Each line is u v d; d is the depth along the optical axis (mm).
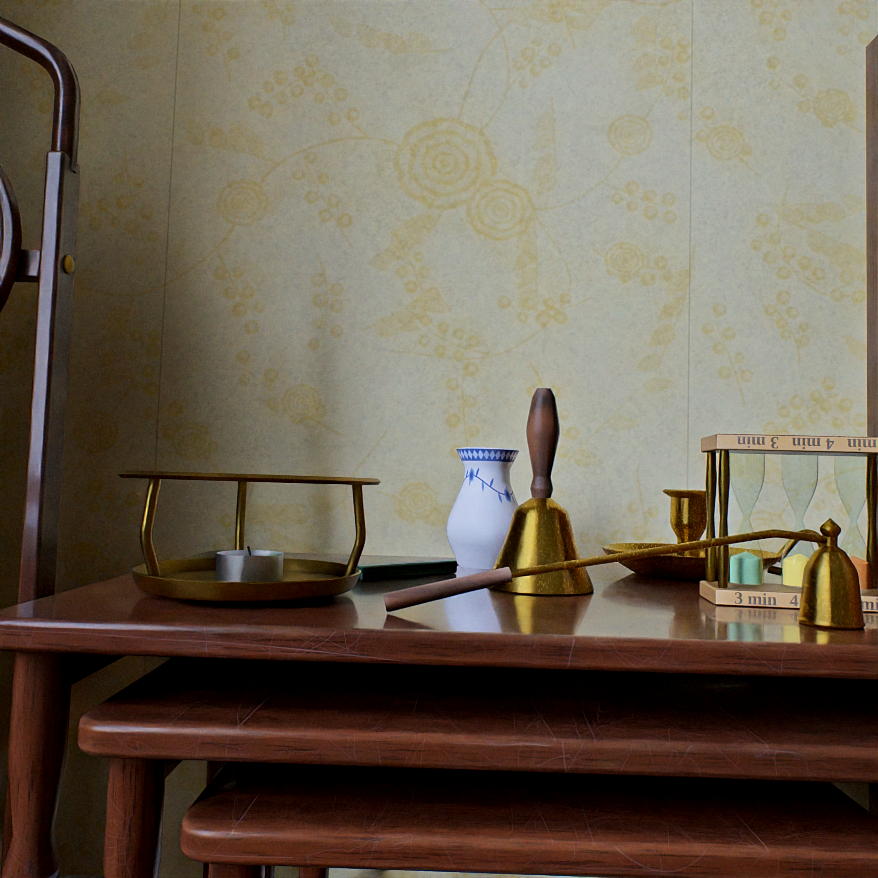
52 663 377
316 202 805
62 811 768
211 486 787
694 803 401
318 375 794
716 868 351
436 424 789
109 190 808
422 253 801
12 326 799
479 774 432
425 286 799
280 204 805
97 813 768
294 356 795
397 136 809
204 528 785
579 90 810
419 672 473
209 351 796
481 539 636
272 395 793
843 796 417
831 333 792
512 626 383
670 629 388
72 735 773
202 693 412
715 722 388
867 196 765
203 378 794
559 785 420
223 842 353
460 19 816
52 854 378
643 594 516
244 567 450
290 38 816
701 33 813
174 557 783
